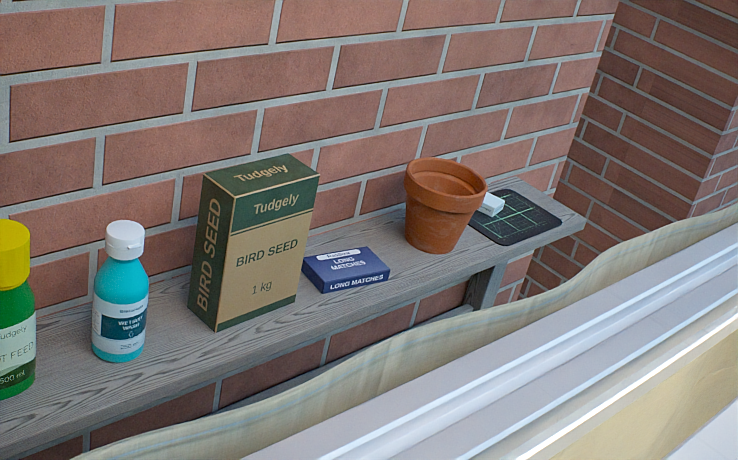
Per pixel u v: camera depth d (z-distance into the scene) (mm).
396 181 1382
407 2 1189
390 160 1343
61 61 867
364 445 294
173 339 1027
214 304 1038
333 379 324
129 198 1021
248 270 1039
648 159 2535
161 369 978
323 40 1114
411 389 320
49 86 872
